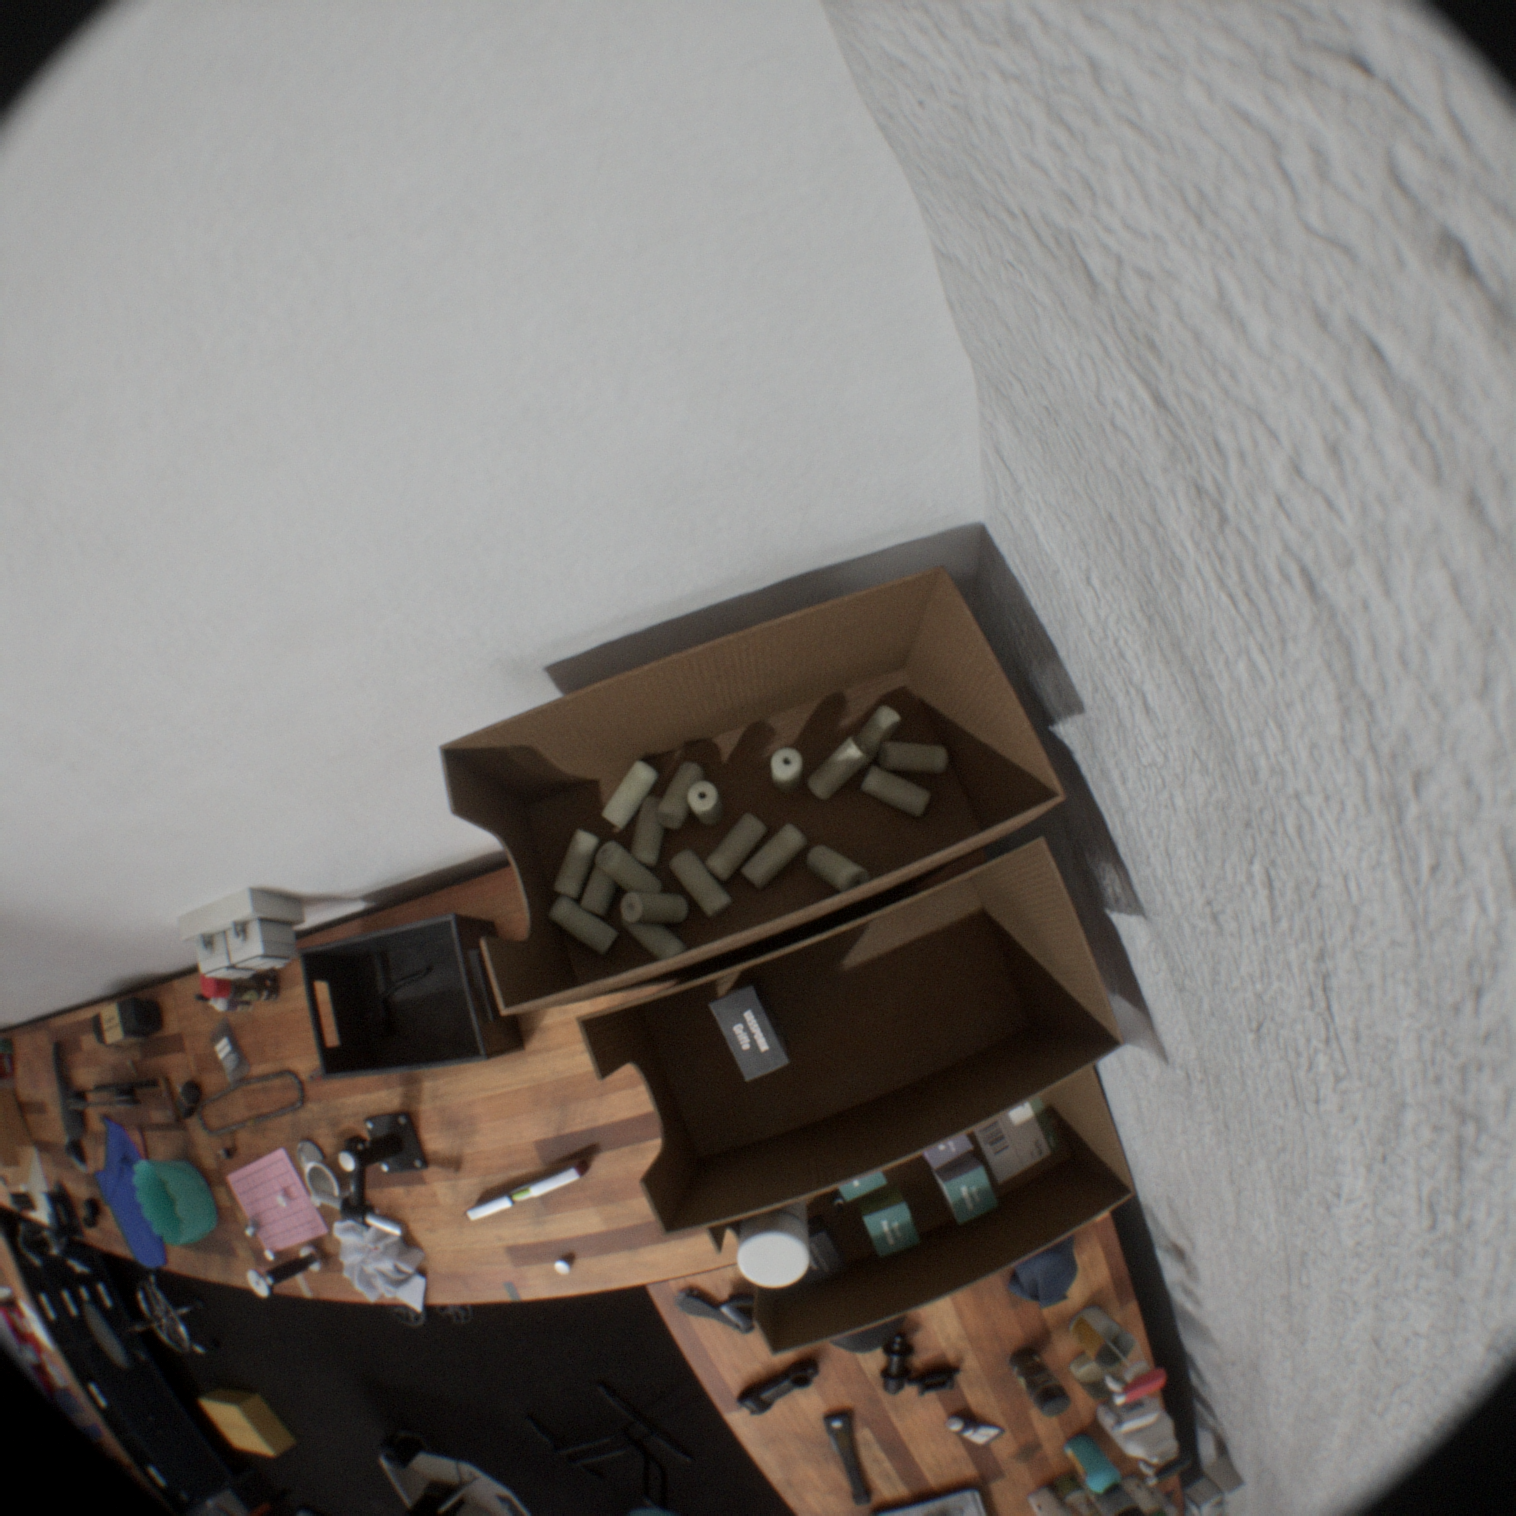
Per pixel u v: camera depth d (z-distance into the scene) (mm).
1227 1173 437
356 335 202
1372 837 134
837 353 328
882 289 291
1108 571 340
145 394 154
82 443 144
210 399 181
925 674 568
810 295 283
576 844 539
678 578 480
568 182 183
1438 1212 76
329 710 432
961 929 656
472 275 206
